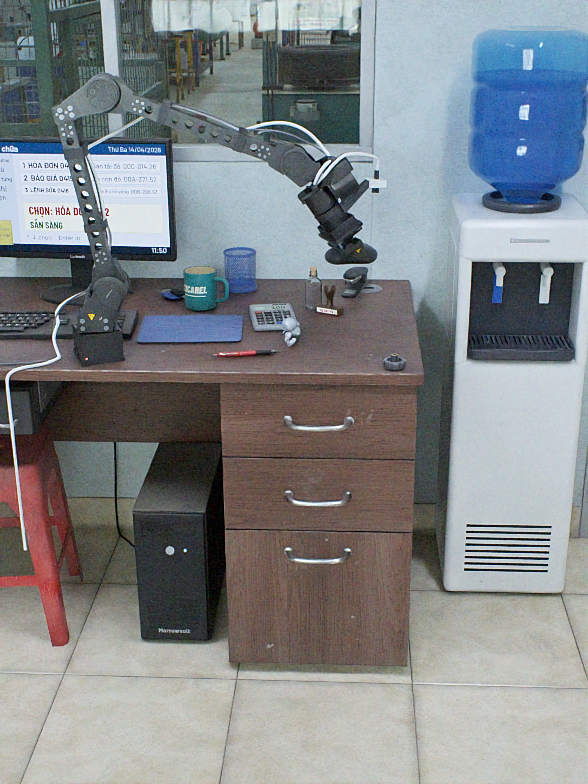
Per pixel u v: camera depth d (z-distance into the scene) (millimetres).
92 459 3156
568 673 2572
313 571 2468
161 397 2898
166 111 2172
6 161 2677
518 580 2847
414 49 2700
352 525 2420
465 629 2741
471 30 2676
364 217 2858
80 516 3220
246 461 2377
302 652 2548
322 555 2452
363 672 2582
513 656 2635
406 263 2897
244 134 2201
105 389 2898
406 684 2539
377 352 2386
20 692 2522
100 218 2264
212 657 2641
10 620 2793
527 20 2661
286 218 2870
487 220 2523
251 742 2357
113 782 2247
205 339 2461
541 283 2632
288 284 2874
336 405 2318
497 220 2522
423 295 2926
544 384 2647
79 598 2886
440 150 2785
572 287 2664
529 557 2820
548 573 2835
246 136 2198
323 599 2493
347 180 2230
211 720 2425
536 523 2784
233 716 2438
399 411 2316
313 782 2243
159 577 2617
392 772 2268
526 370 2637
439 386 3018
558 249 2526
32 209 2714
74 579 2974
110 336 2317
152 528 2569
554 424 2684
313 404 2320
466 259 2550
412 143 2783
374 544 2435
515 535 2800
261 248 2903
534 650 2657
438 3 2658
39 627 2764
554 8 2648
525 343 2717
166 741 2362
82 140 2637
